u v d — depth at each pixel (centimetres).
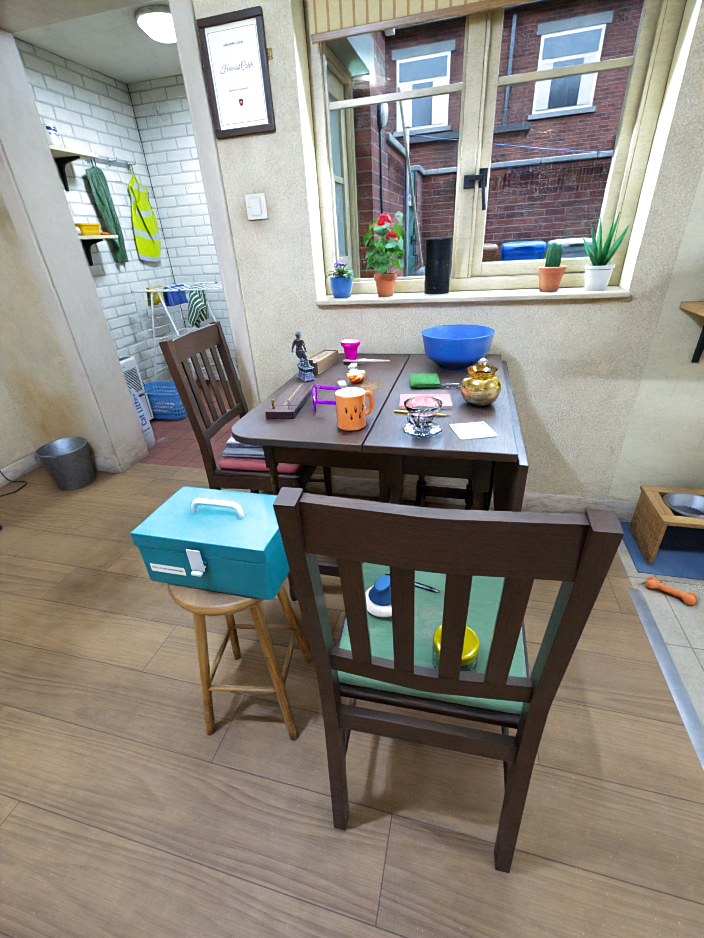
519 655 84.0
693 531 181.7
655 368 160.6
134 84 321.0
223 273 184.1
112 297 323.2
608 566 46.0
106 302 318.1
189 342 158.1
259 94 150.4
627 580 159.6
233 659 139.2
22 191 192.3
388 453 102.8
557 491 194.7
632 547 175.0
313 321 185.6
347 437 107.8
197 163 336.1
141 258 345.1
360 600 60.8
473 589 99.9
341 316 181.4
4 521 220.5
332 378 153.9
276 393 142.4
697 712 116.1
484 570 49.8
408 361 168.1
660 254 143.8
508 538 47.1
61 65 272.3
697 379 158.8
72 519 218.4
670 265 144.6
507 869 89.0
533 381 174.1
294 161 158.2
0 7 164.1
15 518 222.4
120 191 323.2
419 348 179.5
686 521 153.6
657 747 109.1
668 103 131.0
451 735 76.8
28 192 194.8
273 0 138.0
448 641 61.4
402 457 110.2
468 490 191.0
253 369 202.7
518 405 180.3
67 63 275.7
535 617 147.0
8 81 183.6
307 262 174.3
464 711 77.9
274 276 180.5
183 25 145.6
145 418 282.7
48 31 240.1
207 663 108.0
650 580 154.4
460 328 163.7
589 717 116.5
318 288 181.2
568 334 162.5
